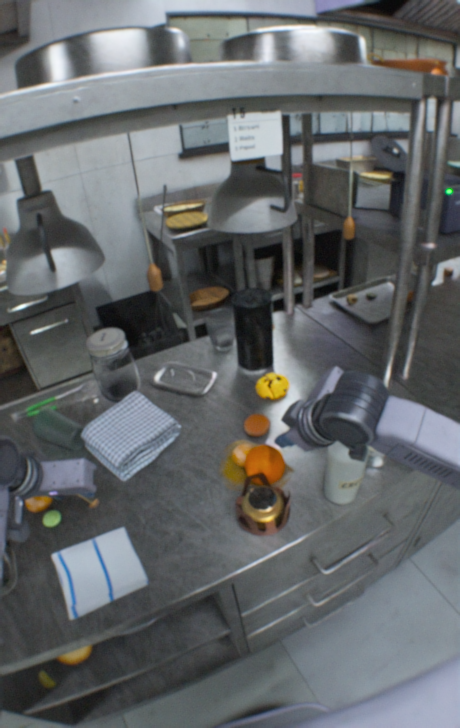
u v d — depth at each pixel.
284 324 1.222
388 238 0.826
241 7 2.031
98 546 0.638
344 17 2.293
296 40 0.454
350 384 0.455
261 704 1.004
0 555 0.419
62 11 1.641
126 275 2.740
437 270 1.398
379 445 0.452
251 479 0.706
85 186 2.282
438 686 0.079
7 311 1.794
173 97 0.371
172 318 2.387
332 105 0.475
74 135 0.365
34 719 0.673
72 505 0.740
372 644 1.124
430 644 1.085
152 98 0.362
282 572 0.714
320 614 1.096
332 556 0.801
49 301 1.878
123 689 0.923
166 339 2.331
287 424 0.569
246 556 0.635
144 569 0.625
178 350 1.155
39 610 0.559
